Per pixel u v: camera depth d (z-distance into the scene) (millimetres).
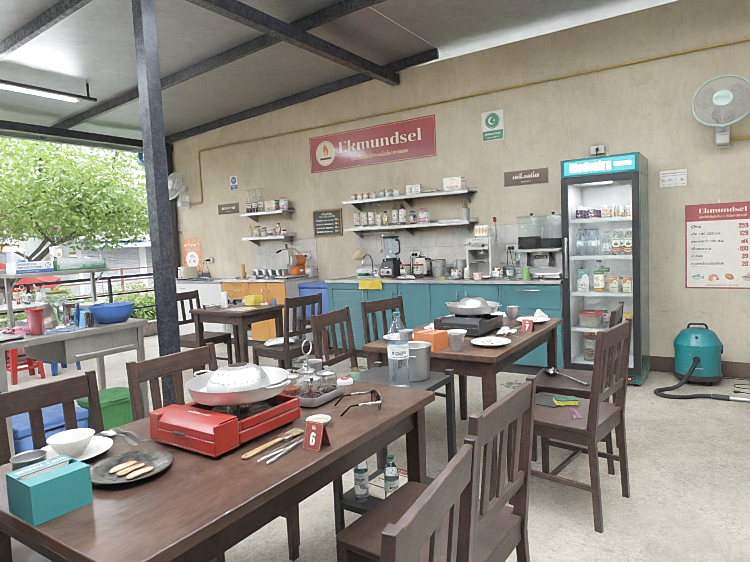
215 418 1425
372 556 1450
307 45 4678
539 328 3063
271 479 1254
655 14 4555
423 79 5813
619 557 2104
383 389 1965
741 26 4237
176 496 1191
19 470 1165
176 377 2200
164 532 1041
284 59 5528
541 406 2603
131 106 6600
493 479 2498
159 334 3537
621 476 2574
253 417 1483
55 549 1035
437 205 5854
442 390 4508
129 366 2025
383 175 6205
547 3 4629
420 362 2304
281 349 4319
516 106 5279
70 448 1406
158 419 1498
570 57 4962
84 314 3222
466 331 2772
